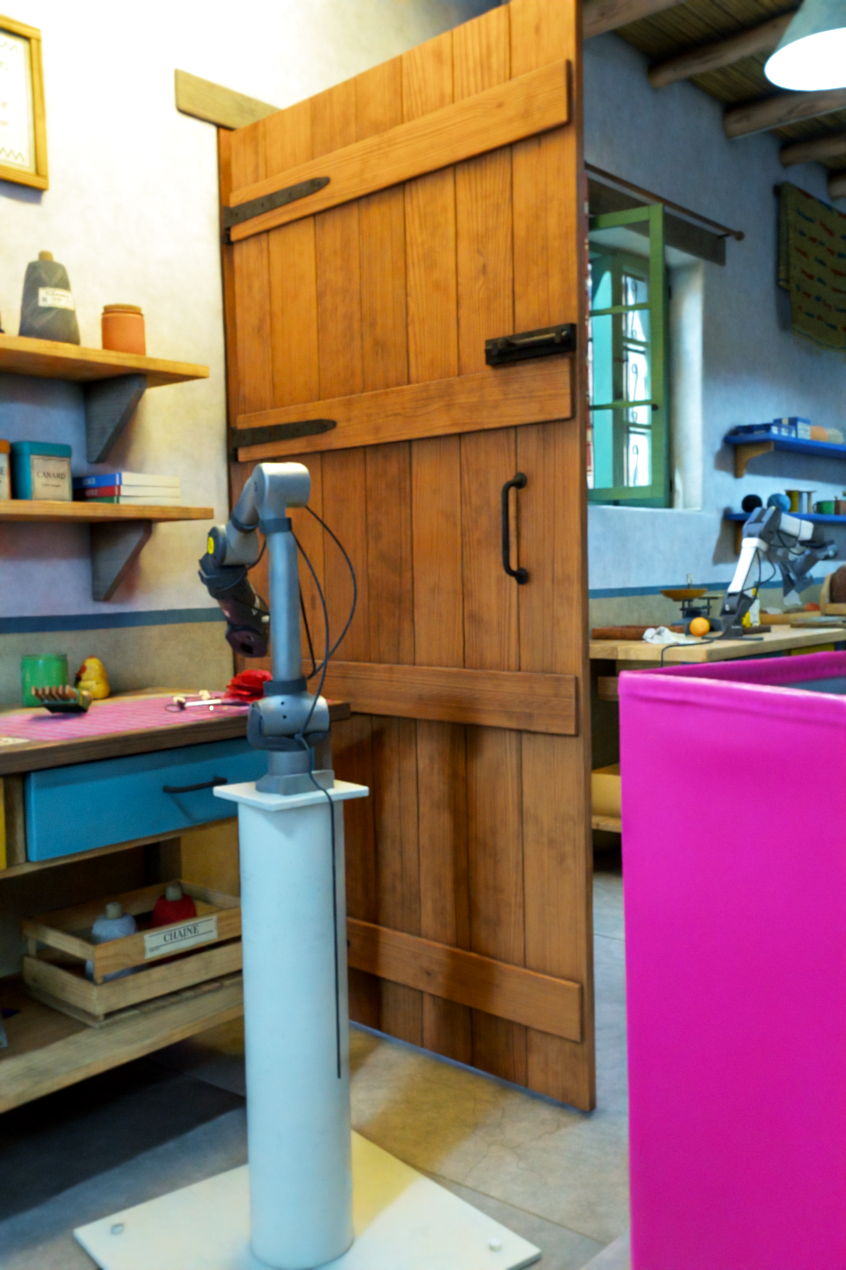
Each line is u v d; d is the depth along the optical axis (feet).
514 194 7.303
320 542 8.797
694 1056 1.264
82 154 8.400
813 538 13.347
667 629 13.294
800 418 16.876
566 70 6.926
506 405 7.384
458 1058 8.088
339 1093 5.831
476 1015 7.944
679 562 15.335
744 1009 1.198
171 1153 7.016
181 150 9.063
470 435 7.676
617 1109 7.451
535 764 7.449
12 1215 6.392
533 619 7.391
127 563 8.268
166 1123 7.397
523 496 7.391
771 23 13.372
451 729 7.952
